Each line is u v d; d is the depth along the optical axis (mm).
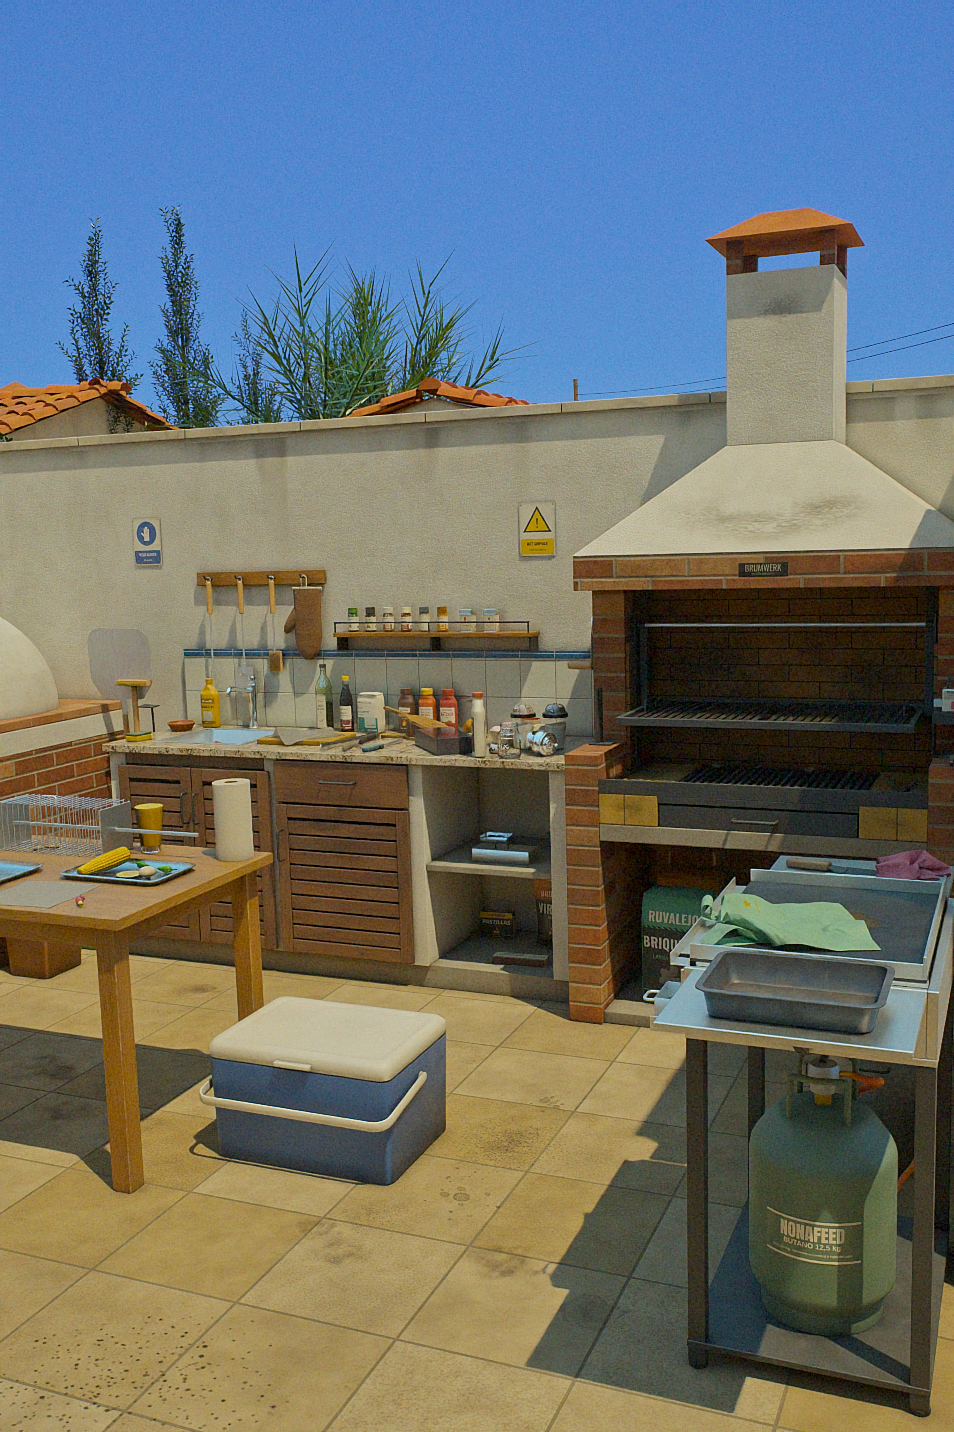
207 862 3915
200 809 5283
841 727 4191
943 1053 3019
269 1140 3609
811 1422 2514
